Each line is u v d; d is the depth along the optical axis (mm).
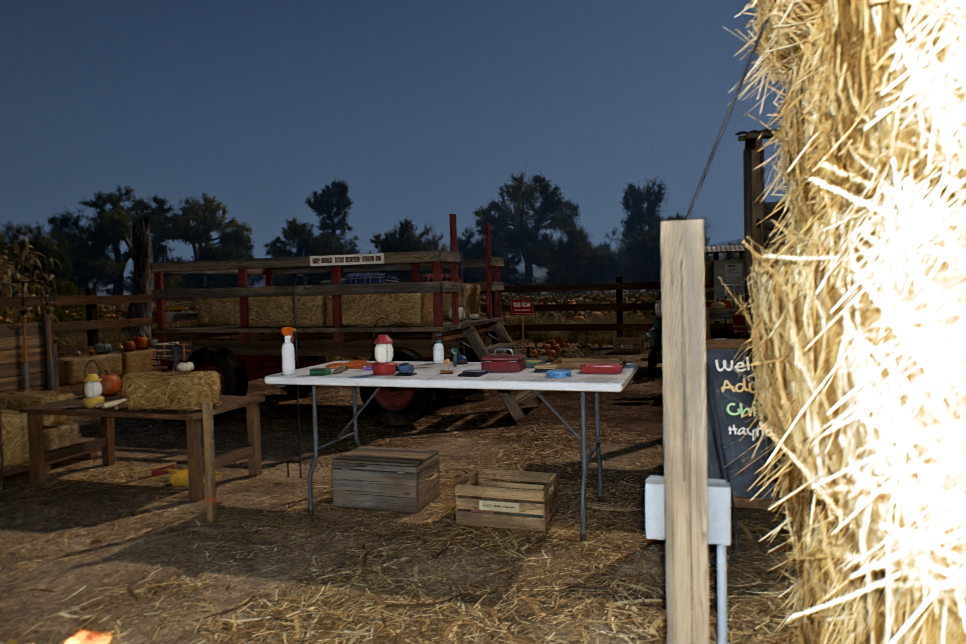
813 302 921
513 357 3477
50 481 4407
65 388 8967
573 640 2266
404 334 7073
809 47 1224
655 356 9677
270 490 4082
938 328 597
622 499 3743
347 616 2473
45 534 3416
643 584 2676
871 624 900
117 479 4415
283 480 4293
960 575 620
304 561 2990
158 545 3226
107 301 10618
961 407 603
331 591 2683
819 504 1335
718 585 1578
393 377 3371
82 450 4582
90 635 2381
